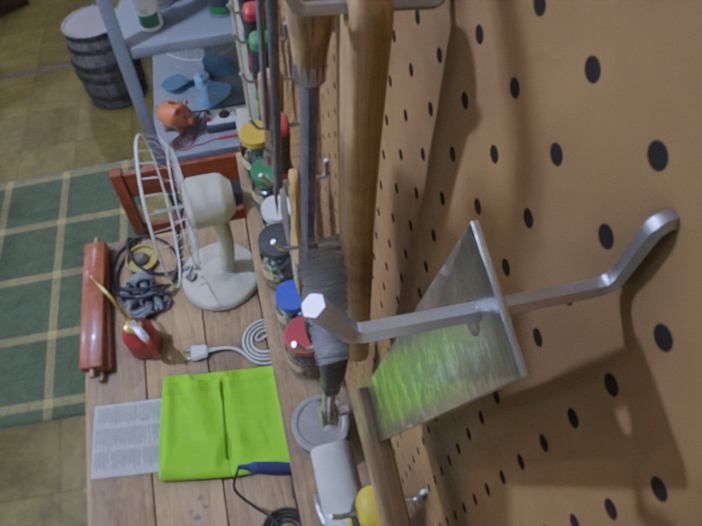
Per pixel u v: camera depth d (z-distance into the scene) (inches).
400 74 9.55
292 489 40.16
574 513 5.99
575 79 4.54
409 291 12.03
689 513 3.97
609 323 4.75
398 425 8.46
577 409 5.59
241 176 44.73
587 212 4.79
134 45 47.88
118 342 47.21
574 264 5.17
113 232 96.60
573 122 4.72
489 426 8.44
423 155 9.20
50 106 116.01
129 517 39.23
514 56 5.50
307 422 31.66
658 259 3.95
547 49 4.86
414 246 10.91
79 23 102.70
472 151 7.12
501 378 3.95
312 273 11.56
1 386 80.29
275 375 35.30
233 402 43.85
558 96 4.86
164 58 69.38
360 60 6.73
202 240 53.29
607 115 4.22
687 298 3.70
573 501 5.98
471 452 9.62
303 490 31.35
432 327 4.08
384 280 14.54
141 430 42.89
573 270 5.21
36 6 139.58
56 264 92.78
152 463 41.46
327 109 18.53
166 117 58.94
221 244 45.85
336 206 20.93
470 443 9.58
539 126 5.31
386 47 6.64
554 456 6.31
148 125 55.00
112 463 41.38
